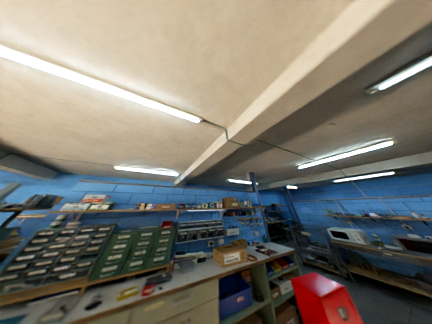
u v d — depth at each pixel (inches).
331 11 19.08
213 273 36.89
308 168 99.84
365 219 83.29
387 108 38.47
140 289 30.08
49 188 94.62
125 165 87.55
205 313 30.45
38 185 92.80
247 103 35.97
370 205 83.51
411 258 55.32
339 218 94.60
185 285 31.59
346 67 20.50
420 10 14.56
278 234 165.14
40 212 85.36
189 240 50.27
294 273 52.87
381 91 32.67
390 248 63.31
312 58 21.29
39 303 26.01
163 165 88.51
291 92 24.91
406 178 128.38
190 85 30.44
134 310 25.77
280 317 39.10
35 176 87.33
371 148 61.69
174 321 27.40
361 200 87.88
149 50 23.55
